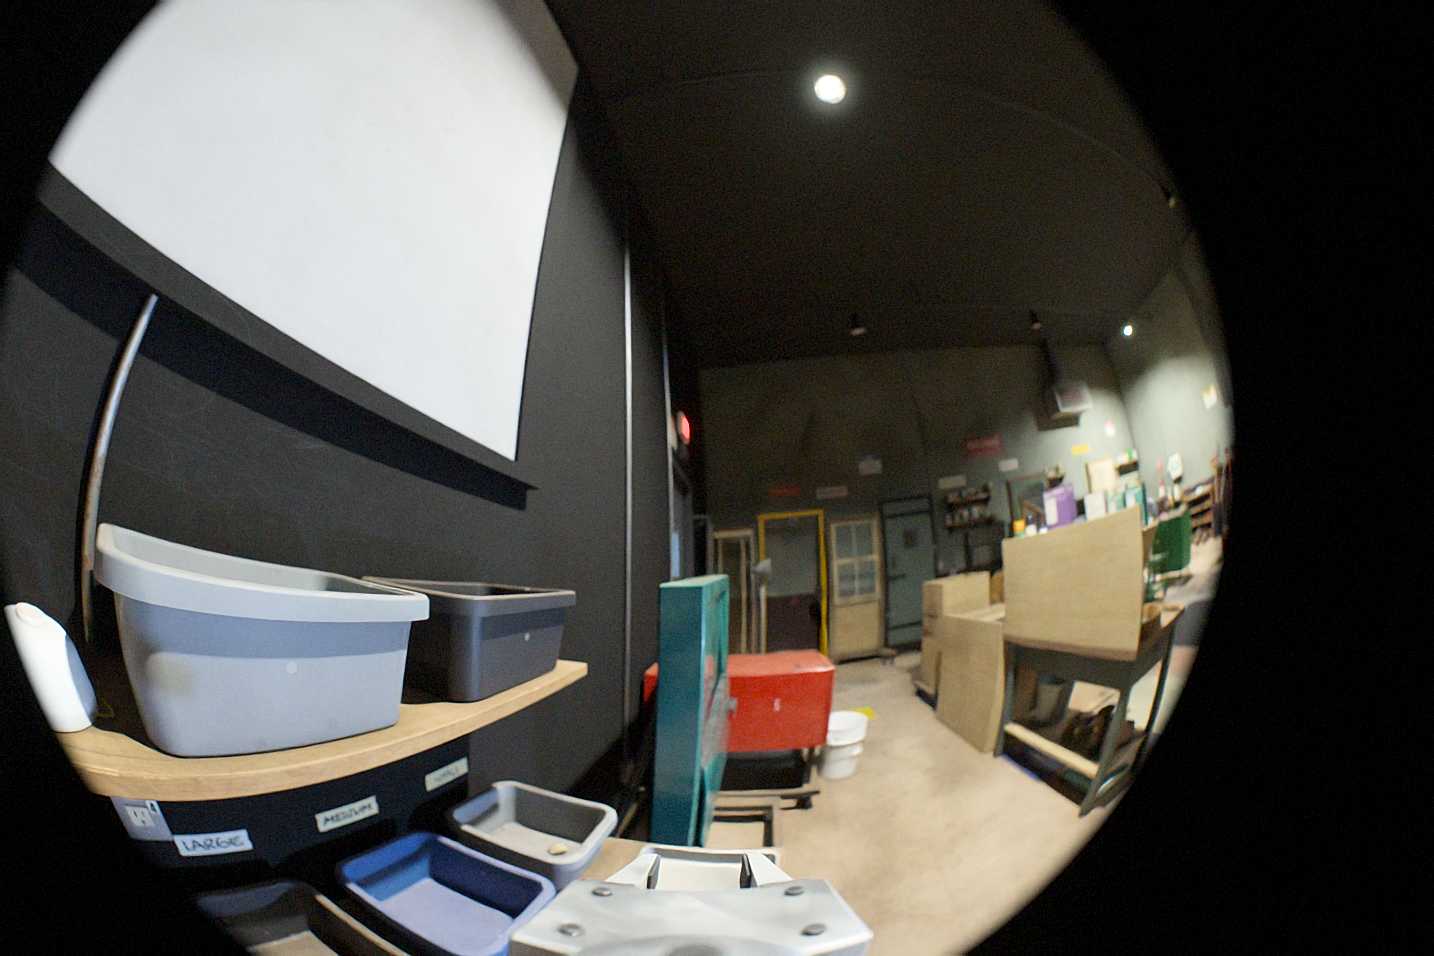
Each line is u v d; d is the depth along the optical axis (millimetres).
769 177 2824
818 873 709
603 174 2083
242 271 313
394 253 580
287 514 403
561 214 1300
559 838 509
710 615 882
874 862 637
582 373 1483
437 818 475
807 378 5664
